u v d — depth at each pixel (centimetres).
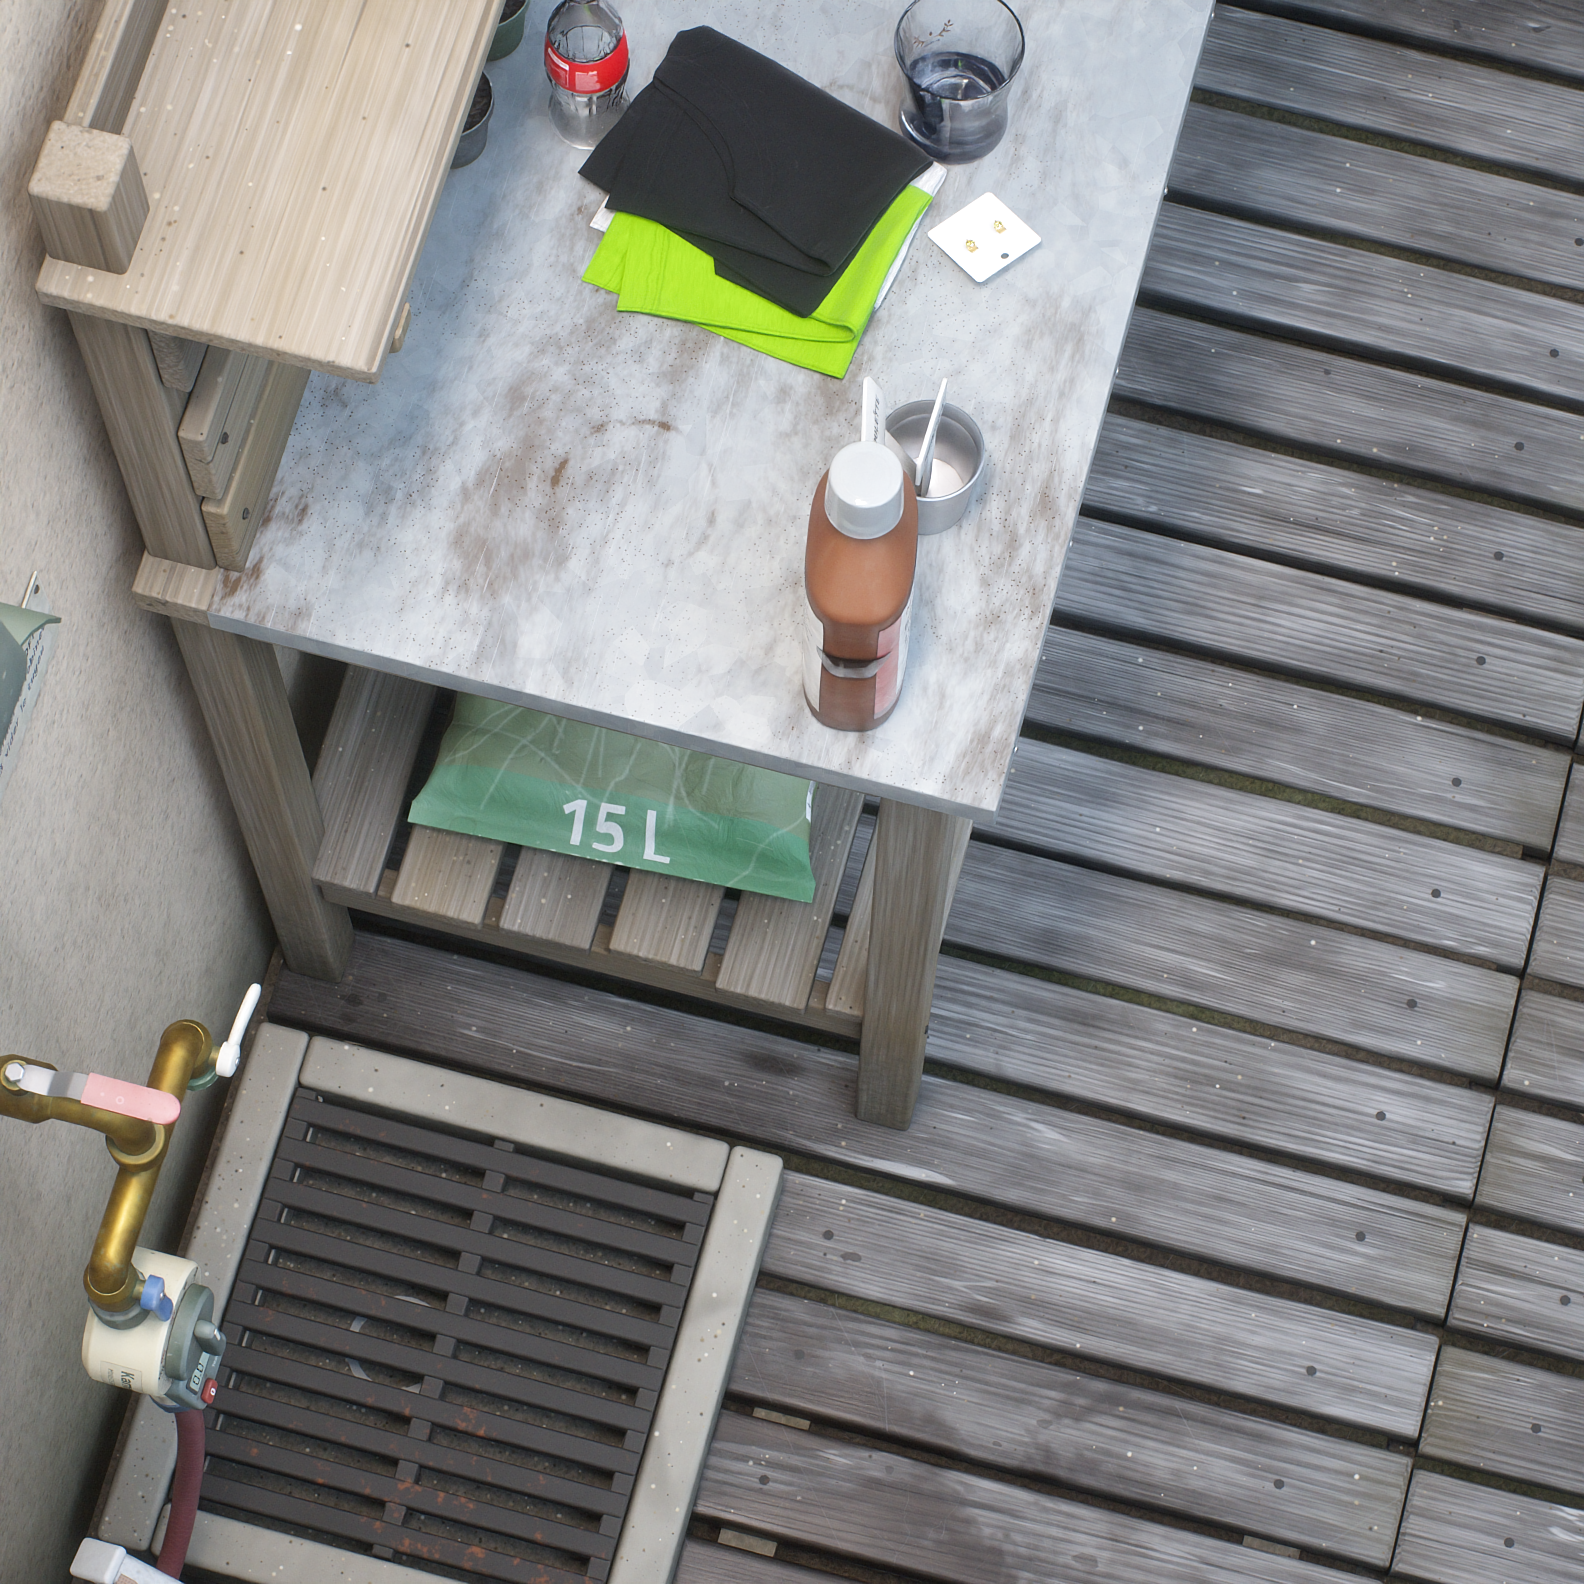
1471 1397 335.8
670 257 271.0
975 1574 330.7
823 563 244.2
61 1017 284.3
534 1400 327.7
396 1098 335.4
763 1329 336.9
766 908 320.7
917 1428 334.4
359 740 324.8
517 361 269.6
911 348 270.3
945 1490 332.8
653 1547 324.0
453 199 273.3
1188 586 358.1
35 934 271.8
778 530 266.0
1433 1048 345.1
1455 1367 336.5
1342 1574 331.0
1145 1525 332.1
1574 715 354.6
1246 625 357.0
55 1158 292.8
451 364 269.5
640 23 277.6
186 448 247.4
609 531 265.8
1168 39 277.7
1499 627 357.2
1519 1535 332.2
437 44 231.5
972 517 266.4
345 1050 336.6
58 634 257.5
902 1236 339.5
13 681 190.2
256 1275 330.7
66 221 222.2
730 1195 333.1
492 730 317.0
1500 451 362.5
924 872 282.3
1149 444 362.3
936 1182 341.0
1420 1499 333.1
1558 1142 342.6
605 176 272.6
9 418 236.9
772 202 270.6
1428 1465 335.5
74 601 260.7
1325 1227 340.1
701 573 265.0
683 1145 334.4
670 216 270.8
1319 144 371.9
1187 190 370.4
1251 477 361.5
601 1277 331.0
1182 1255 340.9
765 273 269.6
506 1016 345.0
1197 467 361.7
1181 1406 335.2
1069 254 272.5
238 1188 332.8
